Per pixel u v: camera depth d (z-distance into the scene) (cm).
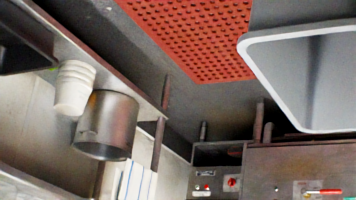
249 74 277.0
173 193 369.2
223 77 285.6
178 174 377.7
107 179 302.3
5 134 235.8
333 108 138.8
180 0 224.1
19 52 223.0
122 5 232.5
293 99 131.9
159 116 282.2
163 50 267.2
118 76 244.9
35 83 255.2
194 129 368.3
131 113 260.1
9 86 240.1
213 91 305.7
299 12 99.1
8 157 236.3
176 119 355.0
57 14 247.8
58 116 269.1
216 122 350.4
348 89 138.7
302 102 139.0
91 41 268.7
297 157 273.3
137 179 238.0
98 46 272.8
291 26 96.7
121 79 246.9
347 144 263.2
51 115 264.4
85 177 284.8
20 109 245.4
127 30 253.7
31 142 250.3
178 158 379.4
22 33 193.9
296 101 134.2
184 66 279.1
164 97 286.1
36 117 254.6
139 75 298.9
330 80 142.1
